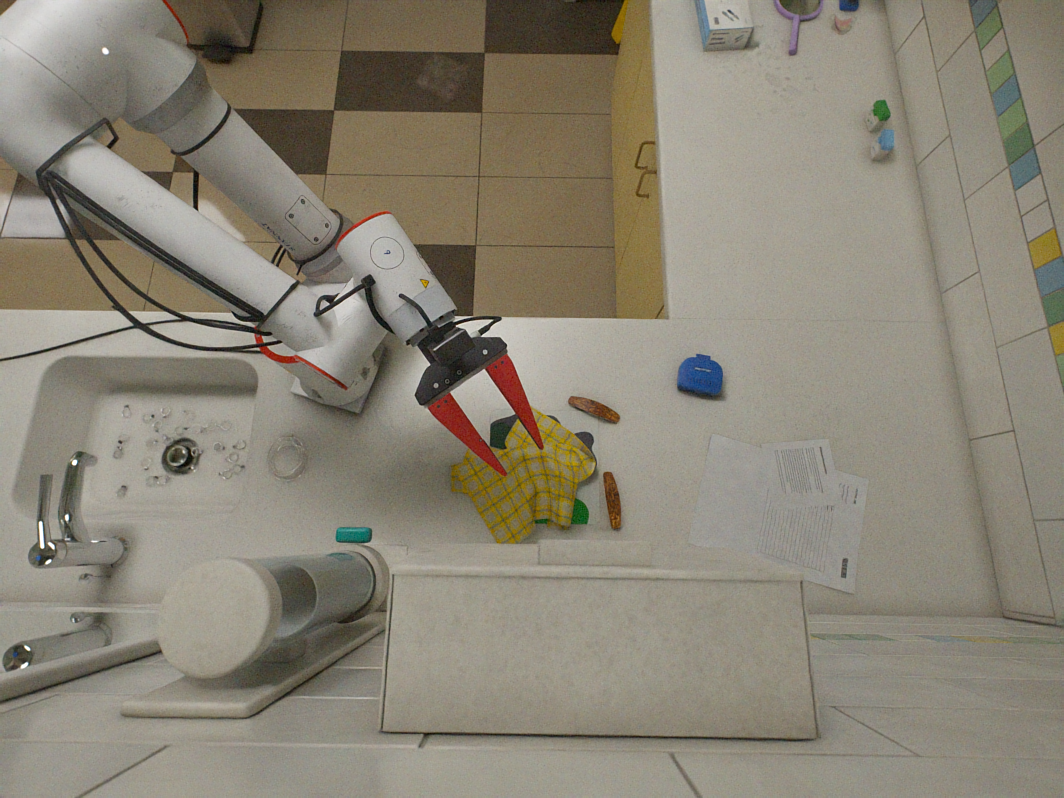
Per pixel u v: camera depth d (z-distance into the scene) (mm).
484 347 662
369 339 715
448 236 2109
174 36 617
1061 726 387
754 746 338
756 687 355
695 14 1299
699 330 1093
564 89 2287
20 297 2042
